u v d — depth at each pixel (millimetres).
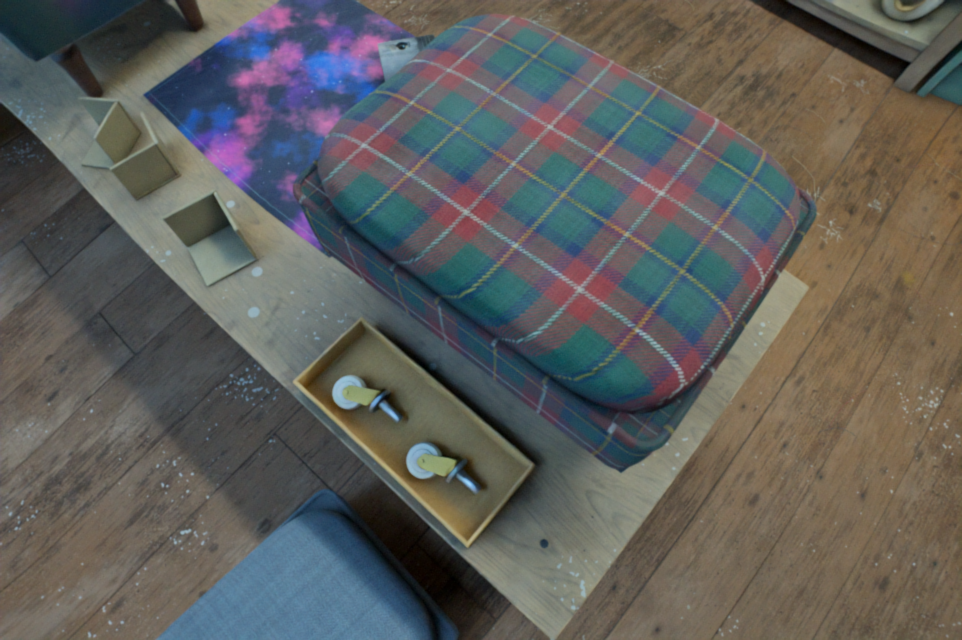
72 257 1270
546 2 1584
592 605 965
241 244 772
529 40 555
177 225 730
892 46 1394
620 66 546
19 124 1450
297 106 878
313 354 710
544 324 435
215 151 845
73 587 981
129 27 976
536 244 458
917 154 1355
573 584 599
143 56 941
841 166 1338
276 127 861
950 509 1010
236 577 807
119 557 1004
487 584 982
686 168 486
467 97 523
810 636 930
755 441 1074
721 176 483
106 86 915
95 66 937
